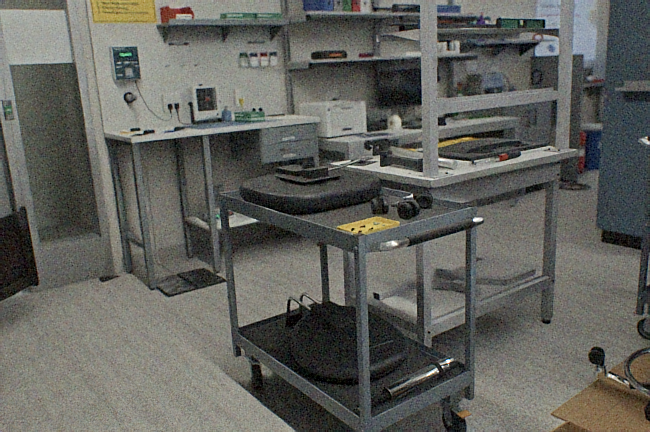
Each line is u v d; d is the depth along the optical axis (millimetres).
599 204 3988
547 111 5428
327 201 1945
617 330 2736
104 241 3813
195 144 4077
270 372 2516
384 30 4889
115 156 3700
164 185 3995
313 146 4042
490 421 2098
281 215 1889
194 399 2338
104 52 3606
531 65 6084
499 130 5140
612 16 3692
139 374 2556
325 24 4539
